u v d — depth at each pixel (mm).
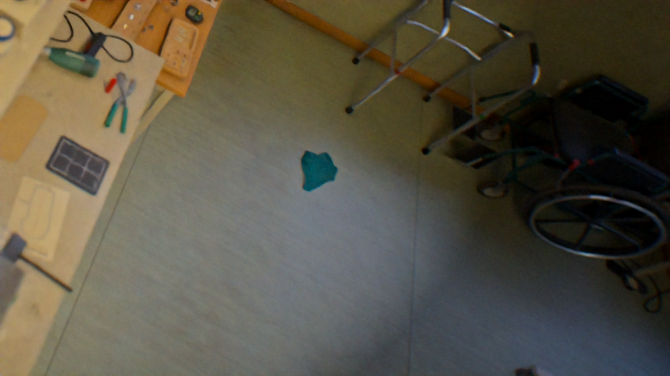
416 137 3631
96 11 2534
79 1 2503
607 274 3425
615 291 3371
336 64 3804
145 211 2878
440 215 3343
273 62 3665
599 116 3541
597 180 3110
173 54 2475
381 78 3842
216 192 3042
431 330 2927
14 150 1897
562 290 3276
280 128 3388
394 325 2889
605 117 3367
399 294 2992
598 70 3358
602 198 3035
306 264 2948
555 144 3186
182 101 3311
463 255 3231
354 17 3778
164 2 2672
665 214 2993
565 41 3325
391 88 3815
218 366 2561
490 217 3432
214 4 2749
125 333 2536
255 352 2637
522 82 3599
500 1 3325
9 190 1821
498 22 3411
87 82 2123
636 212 3675
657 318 3342
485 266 3229
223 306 2716
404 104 3764
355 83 3753
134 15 2546
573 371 3009
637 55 3214
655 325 3311
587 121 3280
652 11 3038
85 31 2252
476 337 2971
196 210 2954
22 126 1952
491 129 3682
